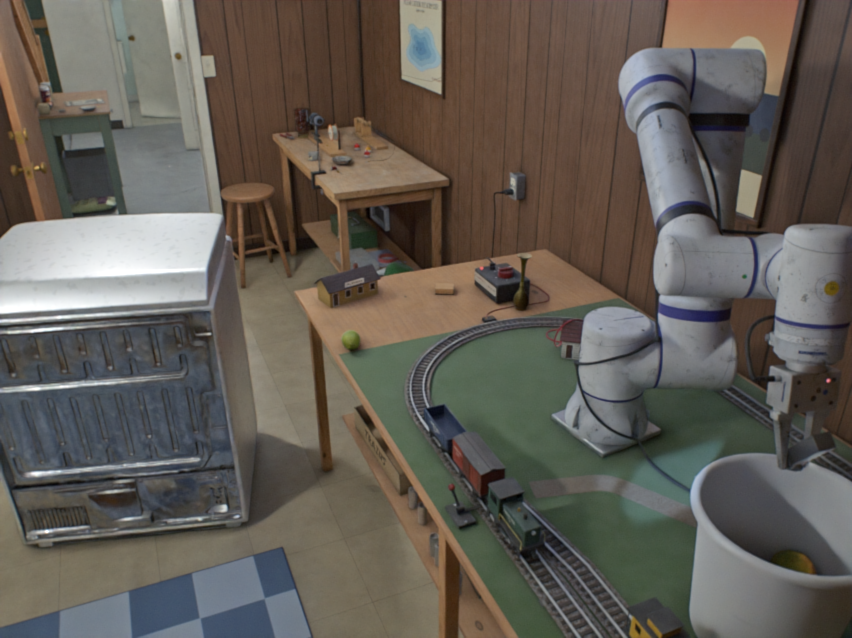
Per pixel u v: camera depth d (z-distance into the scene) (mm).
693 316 1614
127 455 2375
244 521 2565
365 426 2625
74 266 2212
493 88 3103
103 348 2196
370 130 4426
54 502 2424
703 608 1207
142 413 2320
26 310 2095
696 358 1635
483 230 3451
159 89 8817
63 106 5430
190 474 2455
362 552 2486
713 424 1829
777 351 1096
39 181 3541
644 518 1528
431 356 2127
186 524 2548
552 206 2842
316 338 2598
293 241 4866
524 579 1382
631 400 1703
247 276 4597
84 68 8059
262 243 4875
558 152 2732
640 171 2291
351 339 2145
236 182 4638
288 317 4081
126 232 2478
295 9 4335
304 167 3921
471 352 2162
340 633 2191
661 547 1454
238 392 2567
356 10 4473
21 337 2135
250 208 4746
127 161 7132
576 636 1258
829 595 1049
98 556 2474
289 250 4966
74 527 2489
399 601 2298
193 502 2510
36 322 2113
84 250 2330
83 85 8126
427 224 4103
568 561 1412
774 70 1771
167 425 2347
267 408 3271
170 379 2272
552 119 2727
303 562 2446
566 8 2517
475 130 3333
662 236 1219
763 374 1996
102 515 2455
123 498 2436
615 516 1534
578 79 2530
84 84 8125
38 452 2329
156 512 2506
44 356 2174
